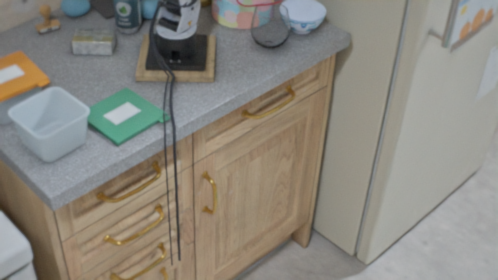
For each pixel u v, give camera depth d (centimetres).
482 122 248.9
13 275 129.8
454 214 262.8
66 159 145.4
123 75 168.5
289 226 229.3
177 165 168.4
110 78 167.4
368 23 187.2
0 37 179.8
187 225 185.1
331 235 244.0
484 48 213.3
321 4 185.5
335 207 235.1
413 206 240.1
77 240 155.8
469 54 206.6
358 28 190.7
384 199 216.5
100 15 189.2
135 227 169.8
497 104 251.4
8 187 156.0
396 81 189.5
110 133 150.5
